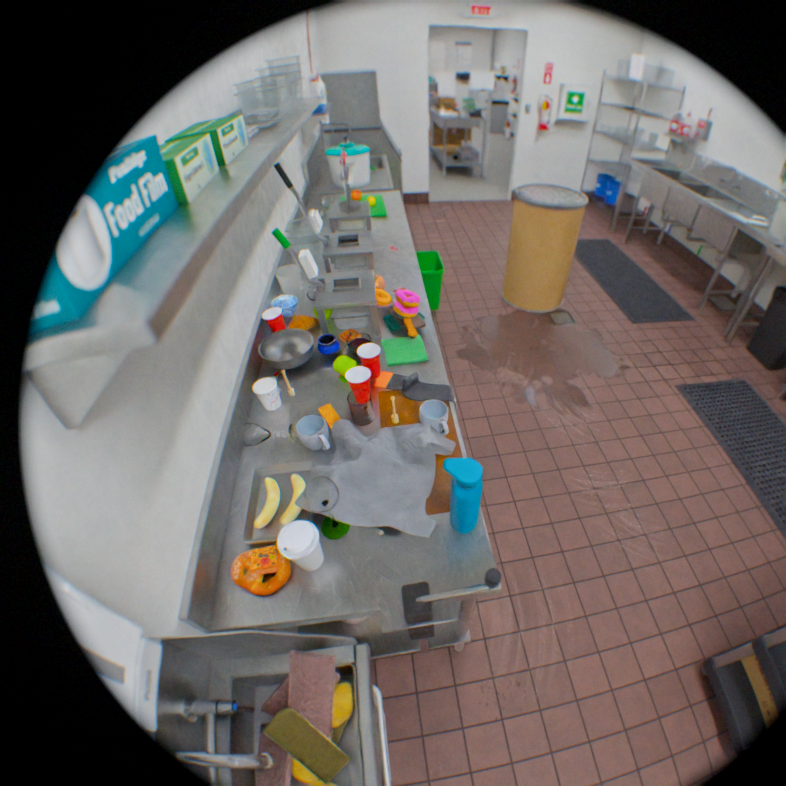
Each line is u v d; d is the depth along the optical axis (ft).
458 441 3.818
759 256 10.696
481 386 8.733
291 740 2.210
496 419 8.053
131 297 1.166
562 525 6.449
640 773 4.059
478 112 17.993
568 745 4.338
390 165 13.331
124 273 1.291
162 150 1.850
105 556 1.759
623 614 5.467
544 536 6.306
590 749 4.298
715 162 11.386
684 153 12.652
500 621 5.393
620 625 5.359
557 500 6.776
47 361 1.065
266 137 3.029
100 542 1.740
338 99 11.410
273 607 2.702
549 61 13.372
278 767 2.233
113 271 1.268
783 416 8.411
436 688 4.784
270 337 4.568
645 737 4.359
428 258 10.723
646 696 4.704
